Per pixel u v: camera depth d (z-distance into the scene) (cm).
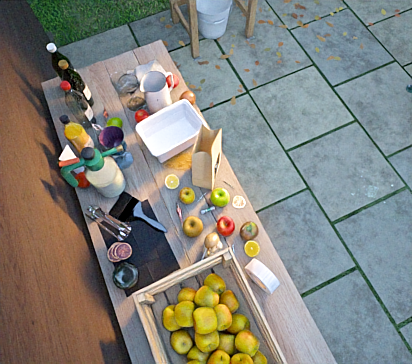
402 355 175.8
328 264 195.0
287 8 277.3
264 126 233.1
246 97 243.1
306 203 210.1
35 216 88.0
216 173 130.5
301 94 242.8
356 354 176.5
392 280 190.7
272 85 246.7
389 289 188.8
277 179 217.0
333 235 201.7
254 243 118.1
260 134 230.6
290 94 243.1
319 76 248.8
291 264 195.6
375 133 228.5
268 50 259.3
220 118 236.6
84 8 283.0
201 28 258.8
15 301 62.7
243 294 111.7
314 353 106.9
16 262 68.7
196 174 120.9
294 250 198.7
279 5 278.9
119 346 110.8
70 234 111.0
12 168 87.6
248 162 222.4
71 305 87.5
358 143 225.9
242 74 251.5
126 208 126.6
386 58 254.0
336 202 209.9
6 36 140.6
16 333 59.0
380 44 259.8
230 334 105.6
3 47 127.7
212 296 102.6
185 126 141.3
